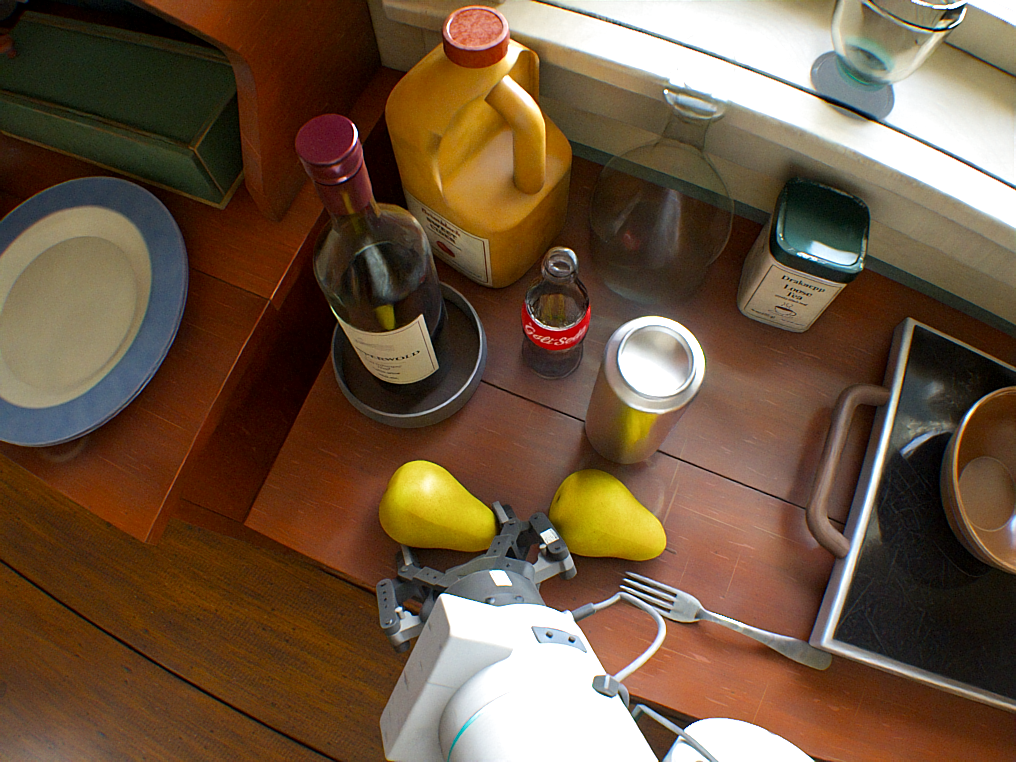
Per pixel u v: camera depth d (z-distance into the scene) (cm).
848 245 53.3
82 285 61.0
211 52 60.3
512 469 60.7
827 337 63.9
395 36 65.2
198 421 58.2
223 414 65.0
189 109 58.8
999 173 48.7
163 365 59.8
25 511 141.8
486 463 60.9
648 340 46.8
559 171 57.3
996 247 53.3
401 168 55.6
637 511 54.8
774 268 56.1
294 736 127.8
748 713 53.9
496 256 59.5
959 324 64.2
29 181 66.8
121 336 59.3
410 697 36.3
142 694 129.9
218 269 62.6
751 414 61.8
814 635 53.5
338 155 34.2
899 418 56.7
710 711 54.0
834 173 55.6
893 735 52.5
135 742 126.6
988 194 48.0
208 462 65.3
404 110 49.1
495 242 57.3
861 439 60.8
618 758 29.0
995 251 53.7
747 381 62.7
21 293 61.0
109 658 132.1
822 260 52.8
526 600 43.2
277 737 127.8
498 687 34.1
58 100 60.1
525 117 48.3
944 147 49.3
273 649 133.2
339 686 130.9
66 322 59.9
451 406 59.7
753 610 56.5
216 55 60.2
